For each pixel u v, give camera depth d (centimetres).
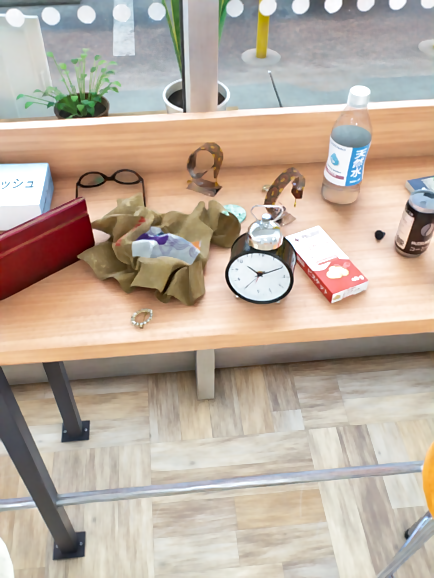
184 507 161.4
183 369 190.1
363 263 96.8
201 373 173.2
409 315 89.4
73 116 158.1
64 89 308.3
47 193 104.6
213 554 153.2
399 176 112.1
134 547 154.5
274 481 135.9
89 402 183.5
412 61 327.7
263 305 90.8
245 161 113.2
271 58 329.2
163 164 111.9
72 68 323.6
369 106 108.0
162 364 187.0
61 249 93.0
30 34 240.6
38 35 240.4
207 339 87.5
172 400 183.8
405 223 93.5
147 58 330.9
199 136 108.2
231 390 186.2
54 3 378.0
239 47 339.3
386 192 108.9
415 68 321.9
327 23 359.5
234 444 173.9
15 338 86.7
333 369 191.4
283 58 330.5
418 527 138.3
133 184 110.7
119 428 177.5
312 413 180.7
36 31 239.3
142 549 154.1
